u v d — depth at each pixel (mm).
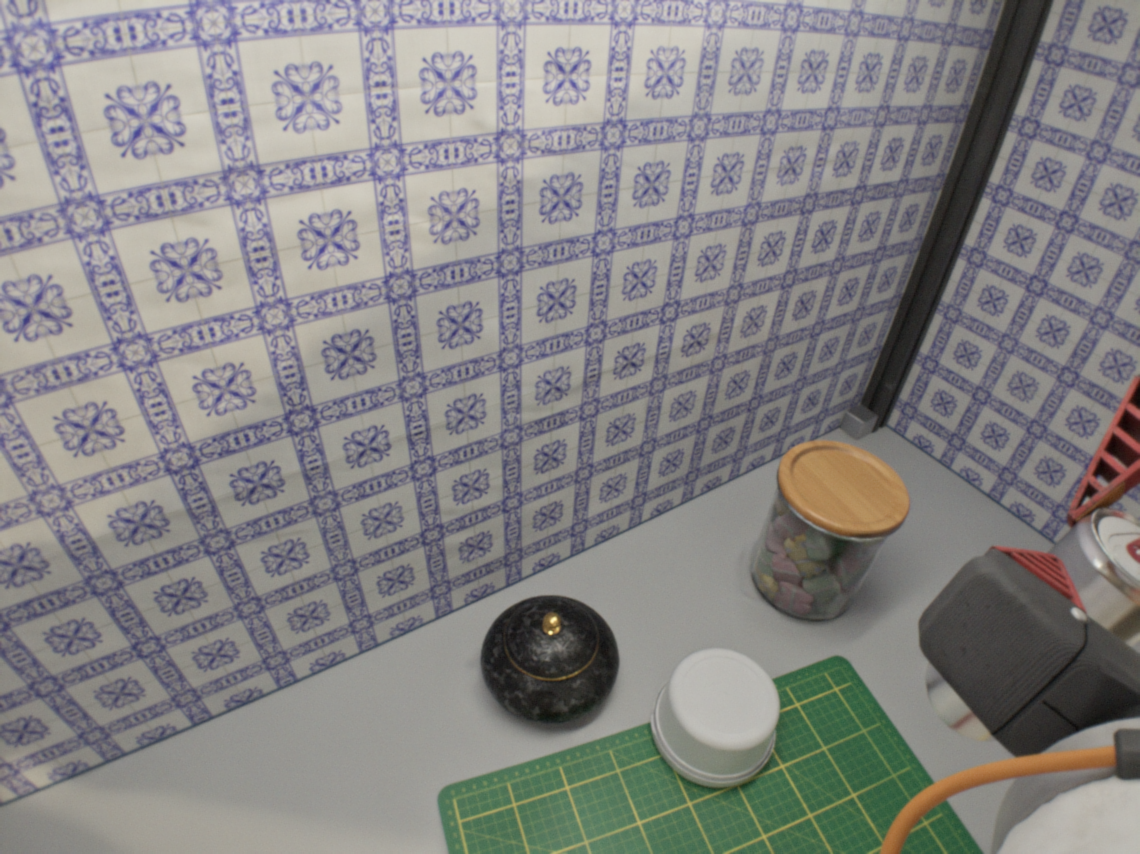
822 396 903
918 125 671
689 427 747
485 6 359
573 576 739
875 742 592
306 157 353
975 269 808
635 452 713
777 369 788
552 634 586
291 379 428
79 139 280
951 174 758
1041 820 111
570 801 537
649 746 582
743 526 819
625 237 527
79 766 500
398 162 386
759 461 903
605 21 407
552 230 482
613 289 554
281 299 392
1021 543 819
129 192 308
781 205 616
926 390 928
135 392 368
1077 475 768
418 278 441
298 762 545
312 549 524
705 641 680
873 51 564
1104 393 712
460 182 418
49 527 378
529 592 717
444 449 547
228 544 471
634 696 625
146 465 398
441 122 387
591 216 495
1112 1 571
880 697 634
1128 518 273
